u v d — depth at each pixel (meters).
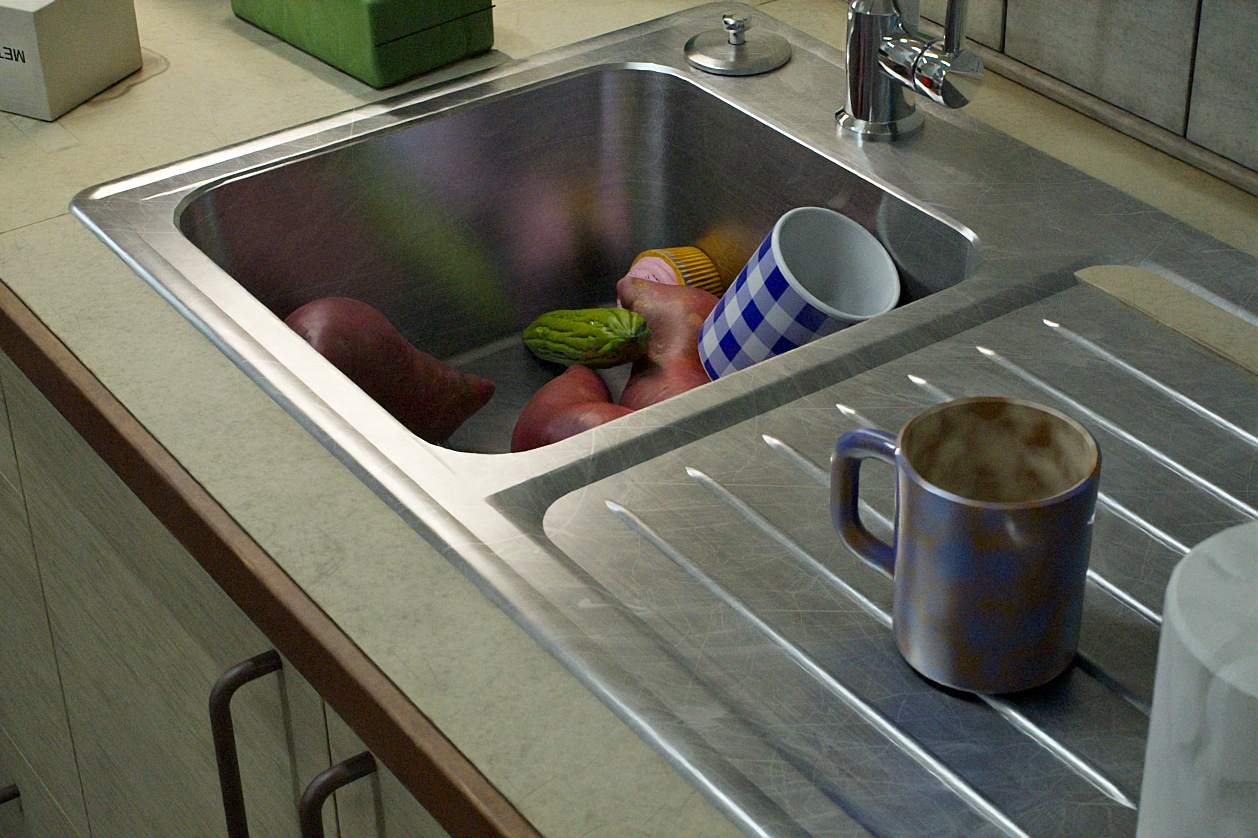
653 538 1.001
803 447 1.063
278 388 1.103
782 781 0.858
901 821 0.848
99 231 1.248
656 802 0.854
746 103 1.371
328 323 1.233
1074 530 0.869
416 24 1.400
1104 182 1.270
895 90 1.312
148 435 1.077
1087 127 1.337
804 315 1.242
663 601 0.965
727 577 0.979
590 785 0.863
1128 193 1.265
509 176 1.416
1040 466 0.922
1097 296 1.177
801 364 1.114
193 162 1.316
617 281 1.489
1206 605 0.568
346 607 0.960
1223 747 0.555
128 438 1.076
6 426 1.352
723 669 0.926
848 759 0.878
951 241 1.241
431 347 1.429
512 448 1.279
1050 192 1.263
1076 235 1.220
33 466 1.330
